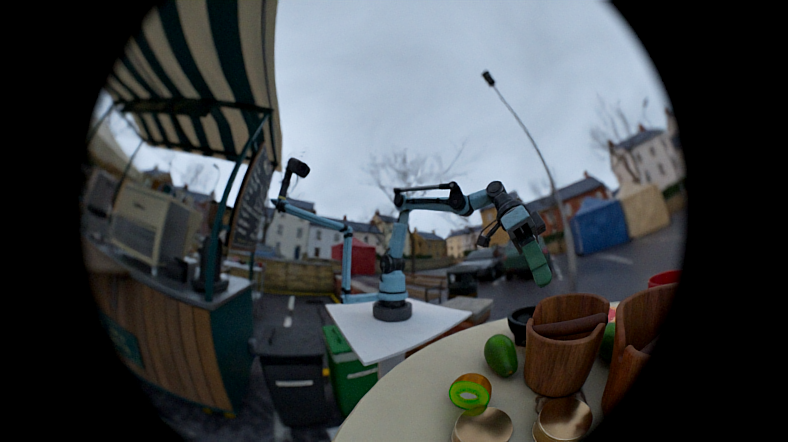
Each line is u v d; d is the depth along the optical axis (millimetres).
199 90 347
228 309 460
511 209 217
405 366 178
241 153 590
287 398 296
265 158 888
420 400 94
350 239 501
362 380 545
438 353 207
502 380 85
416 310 525
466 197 337
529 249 163
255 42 268
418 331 339
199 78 266
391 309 442
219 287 465
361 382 536
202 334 215
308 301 3047
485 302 863
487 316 815
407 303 507
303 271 3817
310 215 435
